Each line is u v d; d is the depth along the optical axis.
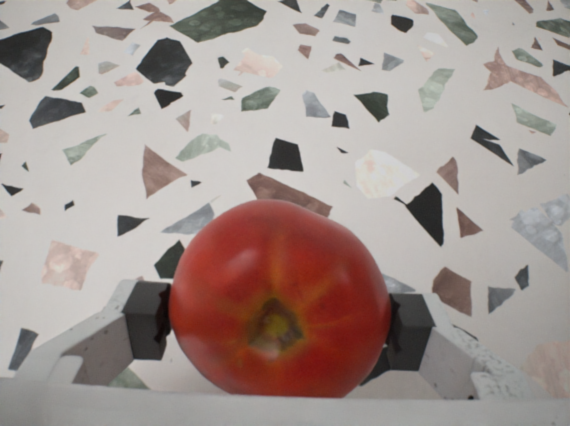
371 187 0.242
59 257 0.208
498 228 0.231
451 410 0.078
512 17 0.353
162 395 0.077
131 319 0.110
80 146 0.248
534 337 0.198
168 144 0.252
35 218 0.220
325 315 0.102
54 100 0.269
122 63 0.291
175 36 0.311
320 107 0.276
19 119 0.258
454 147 0.263
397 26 0.332
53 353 0.093
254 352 0.104
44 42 0.302
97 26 0.315
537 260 0.221
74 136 0.252
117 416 0.072
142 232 0.218
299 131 0.263
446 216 0.234
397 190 0.242
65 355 0.094
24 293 0.197
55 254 0.209
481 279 0.213
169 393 0.078
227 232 0.106
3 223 0.217
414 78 0.297
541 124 0.280
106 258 0.209
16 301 0.194
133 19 0.321
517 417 0.076
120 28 0.314
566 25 0.354
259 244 0.103
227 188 0.236
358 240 0.119
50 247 0.211
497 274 0.215
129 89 0.277
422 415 0.076
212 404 0.076
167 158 0.246
